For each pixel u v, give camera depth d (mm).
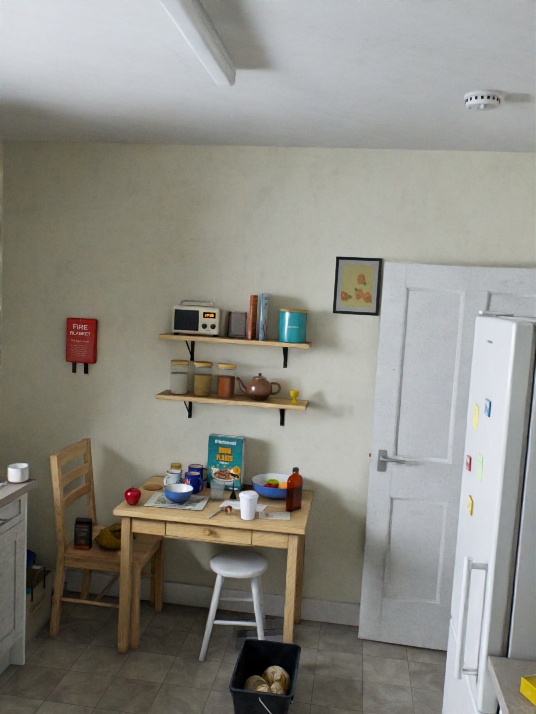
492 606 1693
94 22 1906
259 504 3263
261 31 1907
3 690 2854
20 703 2773
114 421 3682
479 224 3303
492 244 3303
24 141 3603
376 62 2109
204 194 3488
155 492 3358
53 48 2139
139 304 3597
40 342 3701
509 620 1702
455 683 2074
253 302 3333
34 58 2246
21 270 3676
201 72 2299
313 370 3493
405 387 3276
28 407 3748
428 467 3281
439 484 3279
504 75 2166
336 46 1991
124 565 3139
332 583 3589
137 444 3675
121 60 2219
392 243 3373
